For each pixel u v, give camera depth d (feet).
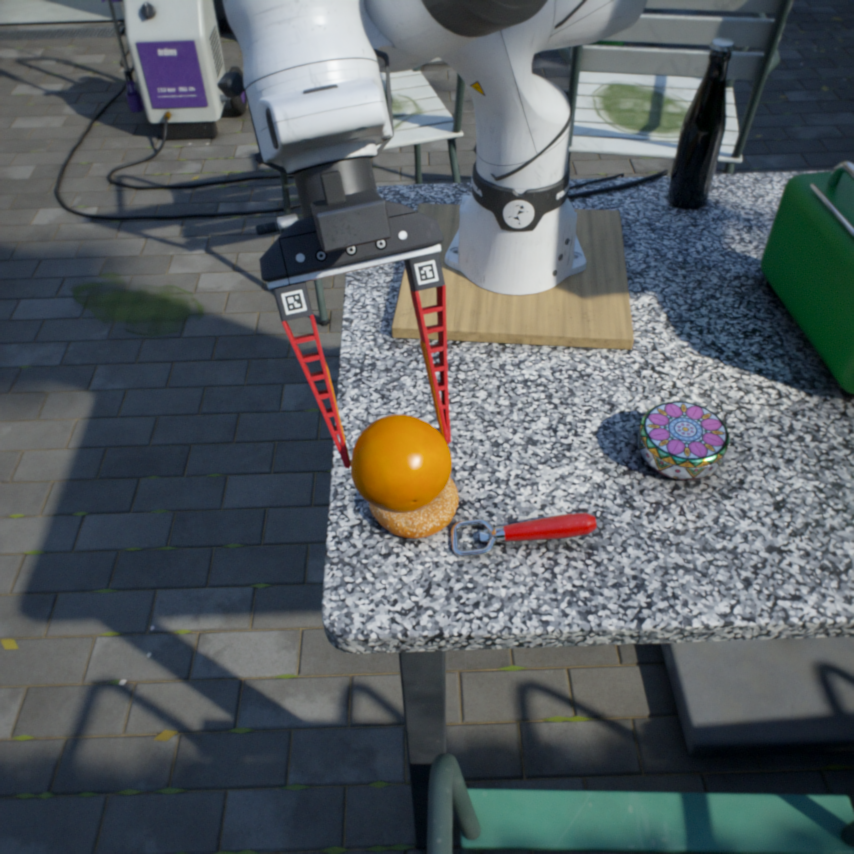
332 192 1.583
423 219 1.793
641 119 6.843
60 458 6.273
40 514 5.907
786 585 2.480
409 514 2.591
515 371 3.188
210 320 7.434
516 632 2.393
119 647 5.125
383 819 4.370
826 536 2.604
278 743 4.674
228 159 9.567
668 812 2.941
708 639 2.446
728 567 2.530
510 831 2.911
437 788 2.383
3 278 7.978
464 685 4.895
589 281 3.489
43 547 5.684
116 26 9.394
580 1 2.695
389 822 4.358
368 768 4.563
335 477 2.825
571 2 2.688
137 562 5.577
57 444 6.379
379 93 1.513
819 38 11.705
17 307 7.644
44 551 5.666
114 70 11.464
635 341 3.299
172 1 9.010
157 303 7.624
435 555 2.587
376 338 3.349
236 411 6.595
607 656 5.008
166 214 8.739
